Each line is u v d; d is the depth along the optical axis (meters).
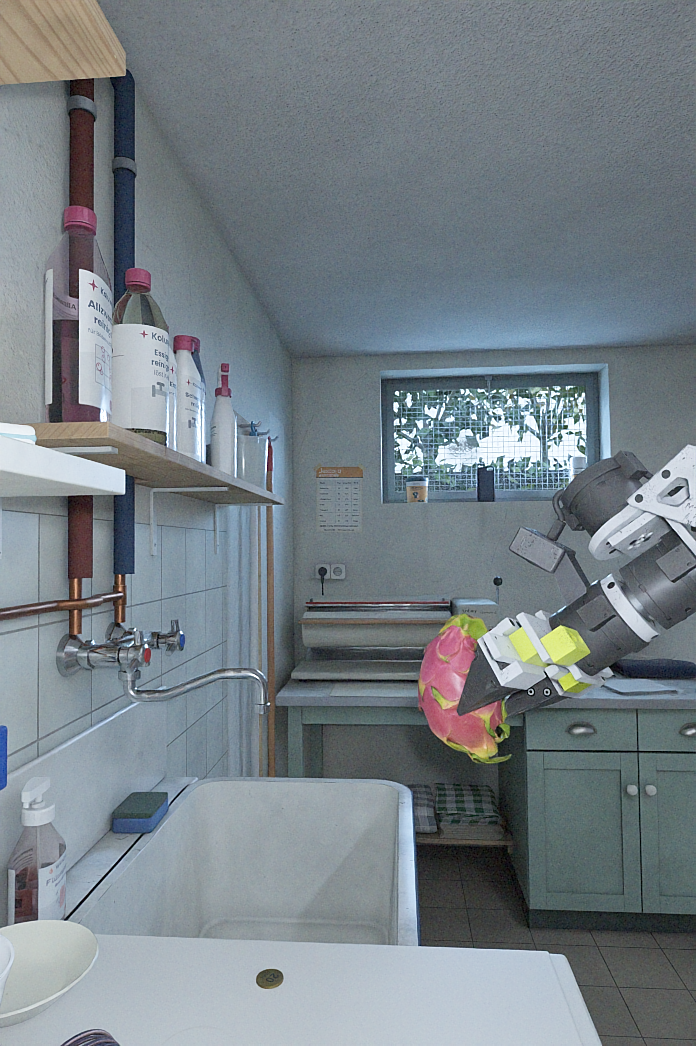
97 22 0.468
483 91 1.258
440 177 1.548
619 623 0.494
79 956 0.540
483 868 2.660
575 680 0.517
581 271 2.086
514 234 1.834
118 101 1.108
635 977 1.978
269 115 1.321
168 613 1.358
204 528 1.621
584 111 1.319
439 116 1.329
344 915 1.231
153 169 1.312
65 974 0.530
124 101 1.108
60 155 0.948
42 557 0.883
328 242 1.870
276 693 2.517
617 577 0.529
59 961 0.546
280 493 2.661
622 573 0.507
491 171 1.526
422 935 2.204
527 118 1.339
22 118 0.853
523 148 1.439
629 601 0.496
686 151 1.457
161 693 1.006
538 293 2.262
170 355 1.008
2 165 0.808
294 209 1.686
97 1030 0.427
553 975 0.533
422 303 2.343
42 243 0.897
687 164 1.506
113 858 0.959
